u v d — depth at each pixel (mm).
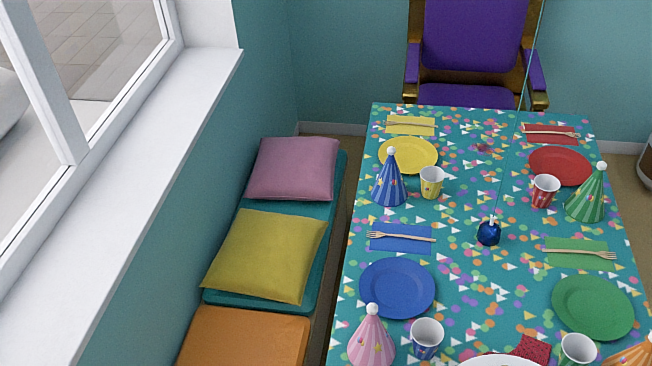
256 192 1889
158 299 1400
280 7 2387
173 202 1447
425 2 2244
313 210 1897
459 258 1399
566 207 1506
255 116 2143
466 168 1659
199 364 1472
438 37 2307
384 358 1164
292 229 1693
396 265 1378
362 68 2652
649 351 1035
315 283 1672
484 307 1285
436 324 1176
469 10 2202
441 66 2405
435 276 1359
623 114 2591
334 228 1908
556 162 1661
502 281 1339
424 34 2326
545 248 1411
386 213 1530
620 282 1320
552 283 1328
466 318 1264
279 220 1735
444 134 1789
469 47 2315
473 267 1375
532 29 2248
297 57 2667
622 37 2332
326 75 2712
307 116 2909
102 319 1136
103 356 1150
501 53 2310
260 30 2115
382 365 1169
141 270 1295
